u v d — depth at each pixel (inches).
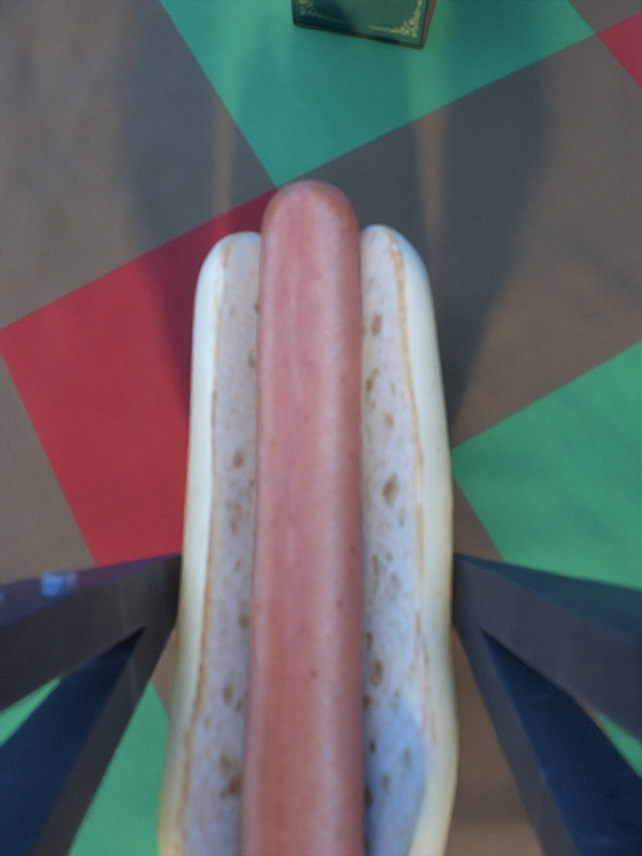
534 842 4.22
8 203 5.44
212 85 5.66
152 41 5.79
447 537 3.68
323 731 3.06
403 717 3.38
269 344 3.65
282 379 3.55
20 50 5.82
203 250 5.28
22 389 5.05
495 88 5.57
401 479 3.76
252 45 5.75
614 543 4.66
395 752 3.35
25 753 2.72
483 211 5.30
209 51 5.75
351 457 3.61
